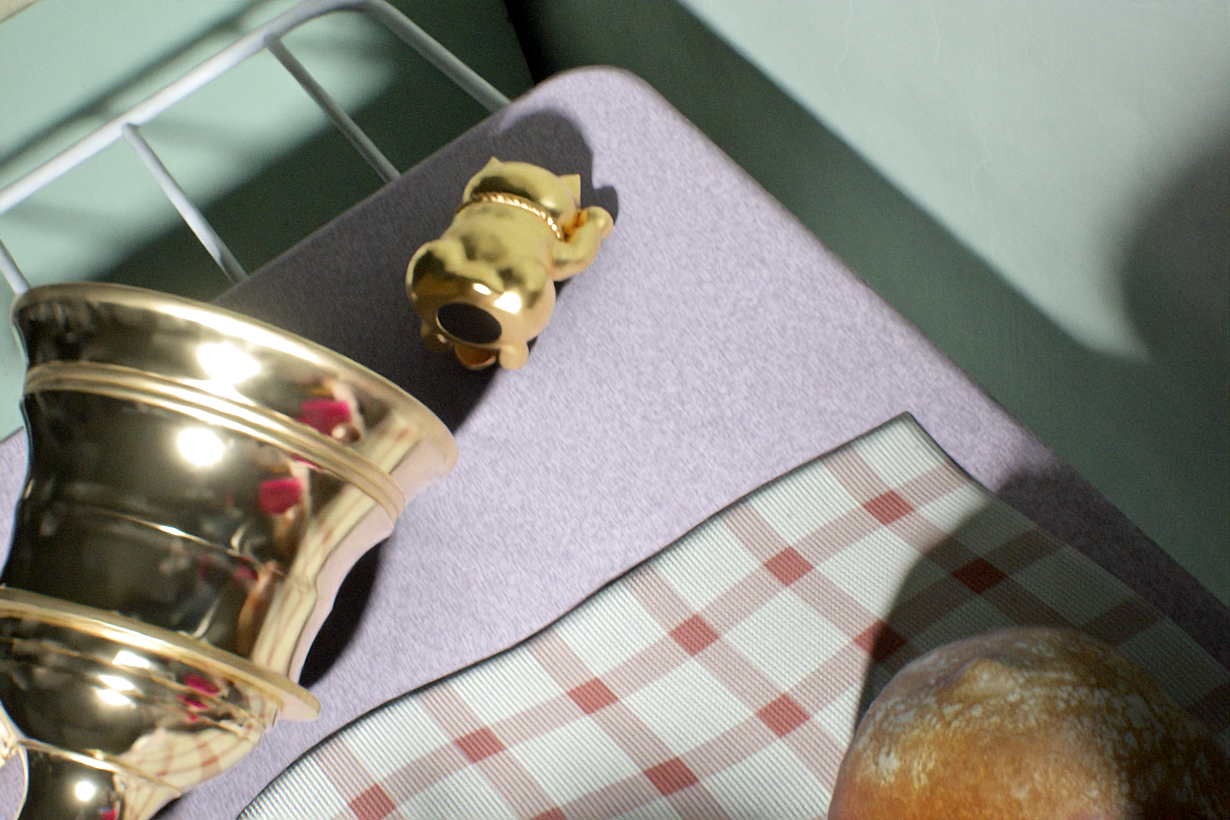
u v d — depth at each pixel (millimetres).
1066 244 555
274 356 450
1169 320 525
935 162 605
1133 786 388
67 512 453
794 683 486
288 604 466
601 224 584
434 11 908
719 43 722
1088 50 475
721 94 758
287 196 931
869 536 507
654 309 572
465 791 490
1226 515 570
